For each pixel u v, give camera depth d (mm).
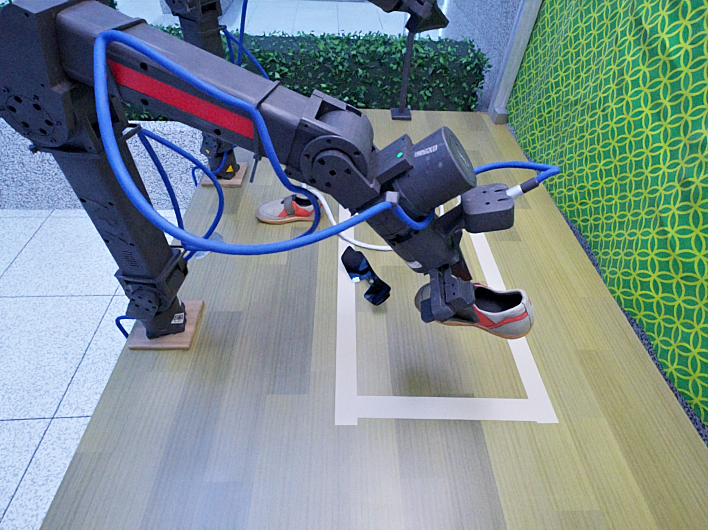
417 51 1659
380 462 487
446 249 399
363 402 540
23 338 1435
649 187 637
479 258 751
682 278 572
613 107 706
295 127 310
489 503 461
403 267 726
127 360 570
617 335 639
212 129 319
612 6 726
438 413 534
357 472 478
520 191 359
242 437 501
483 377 575
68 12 277
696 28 553
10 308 1525
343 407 534
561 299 687
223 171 865
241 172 903
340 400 541
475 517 451
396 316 646
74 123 322
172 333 593
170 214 1960
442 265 399
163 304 518
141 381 549
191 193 1914
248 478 469
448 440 510
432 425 522
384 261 735
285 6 4795
